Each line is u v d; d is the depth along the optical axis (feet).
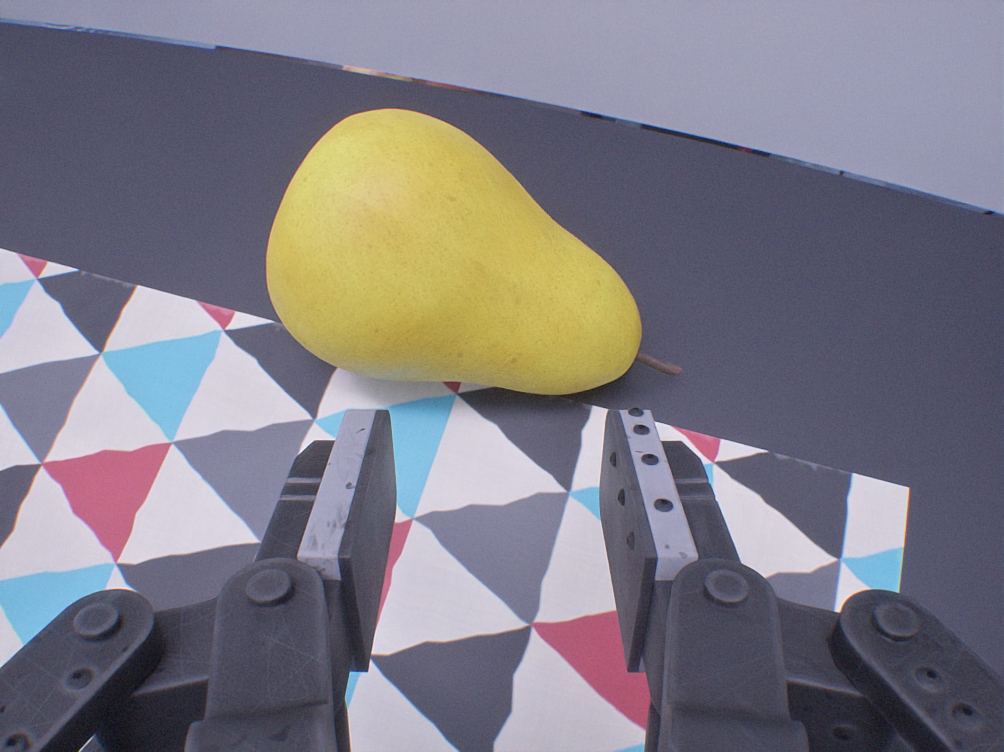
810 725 0.258
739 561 0.304
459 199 0.510
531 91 0.797
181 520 0.618
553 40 0.724
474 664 0.564
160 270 0.730
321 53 0.833
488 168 0.543
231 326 0.697
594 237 0.732
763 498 0.614
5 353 0.692
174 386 0.672
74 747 0.216
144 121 0.820
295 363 0.678
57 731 0.208
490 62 0.775
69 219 0.763
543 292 0.545
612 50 0.714
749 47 0.661
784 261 0.716
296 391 0.666
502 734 0.542
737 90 0.710
